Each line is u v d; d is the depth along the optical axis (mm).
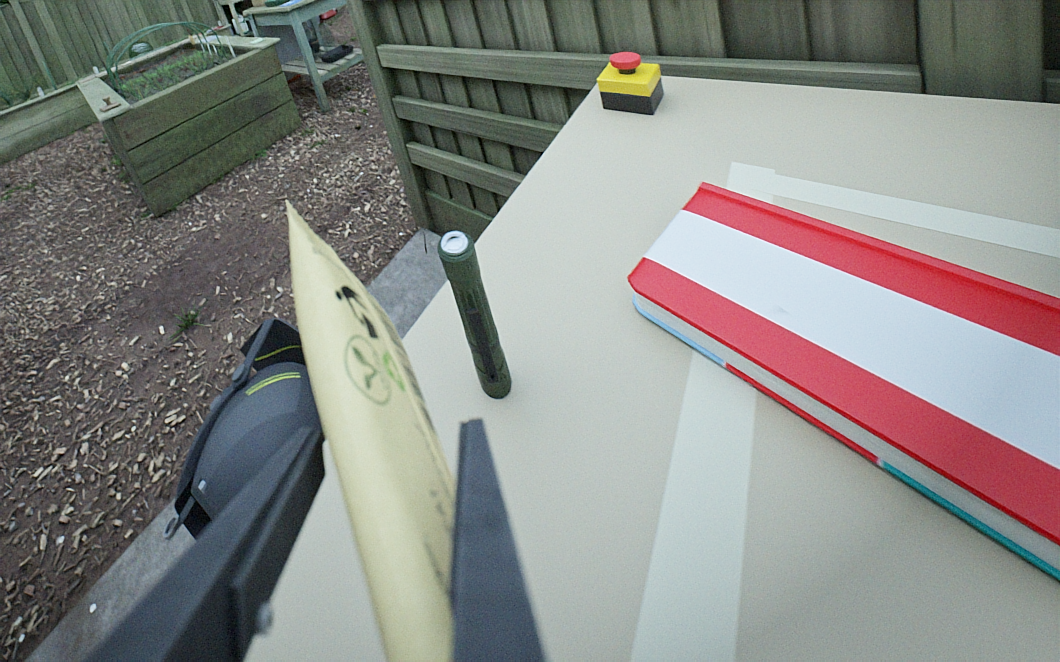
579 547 229
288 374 839
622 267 378
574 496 248
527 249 426
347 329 89
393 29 1276
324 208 1744
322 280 98
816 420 245
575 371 310
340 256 1457
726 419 261
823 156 431
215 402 861
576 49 853
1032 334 238
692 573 210
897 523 207
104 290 1650
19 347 1482
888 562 198
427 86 1250
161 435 1043
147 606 52
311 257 103
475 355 305
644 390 287
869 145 427
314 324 90
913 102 465
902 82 515
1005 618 177
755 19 625
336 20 5793
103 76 3364
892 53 531
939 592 187
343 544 257
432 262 1307
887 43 532
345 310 93
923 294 270
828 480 227
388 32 1306
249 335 1247
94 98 2422
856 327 263
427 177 1422
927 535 202
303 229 115
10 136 3818
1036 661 167
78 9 4858
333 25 5548
